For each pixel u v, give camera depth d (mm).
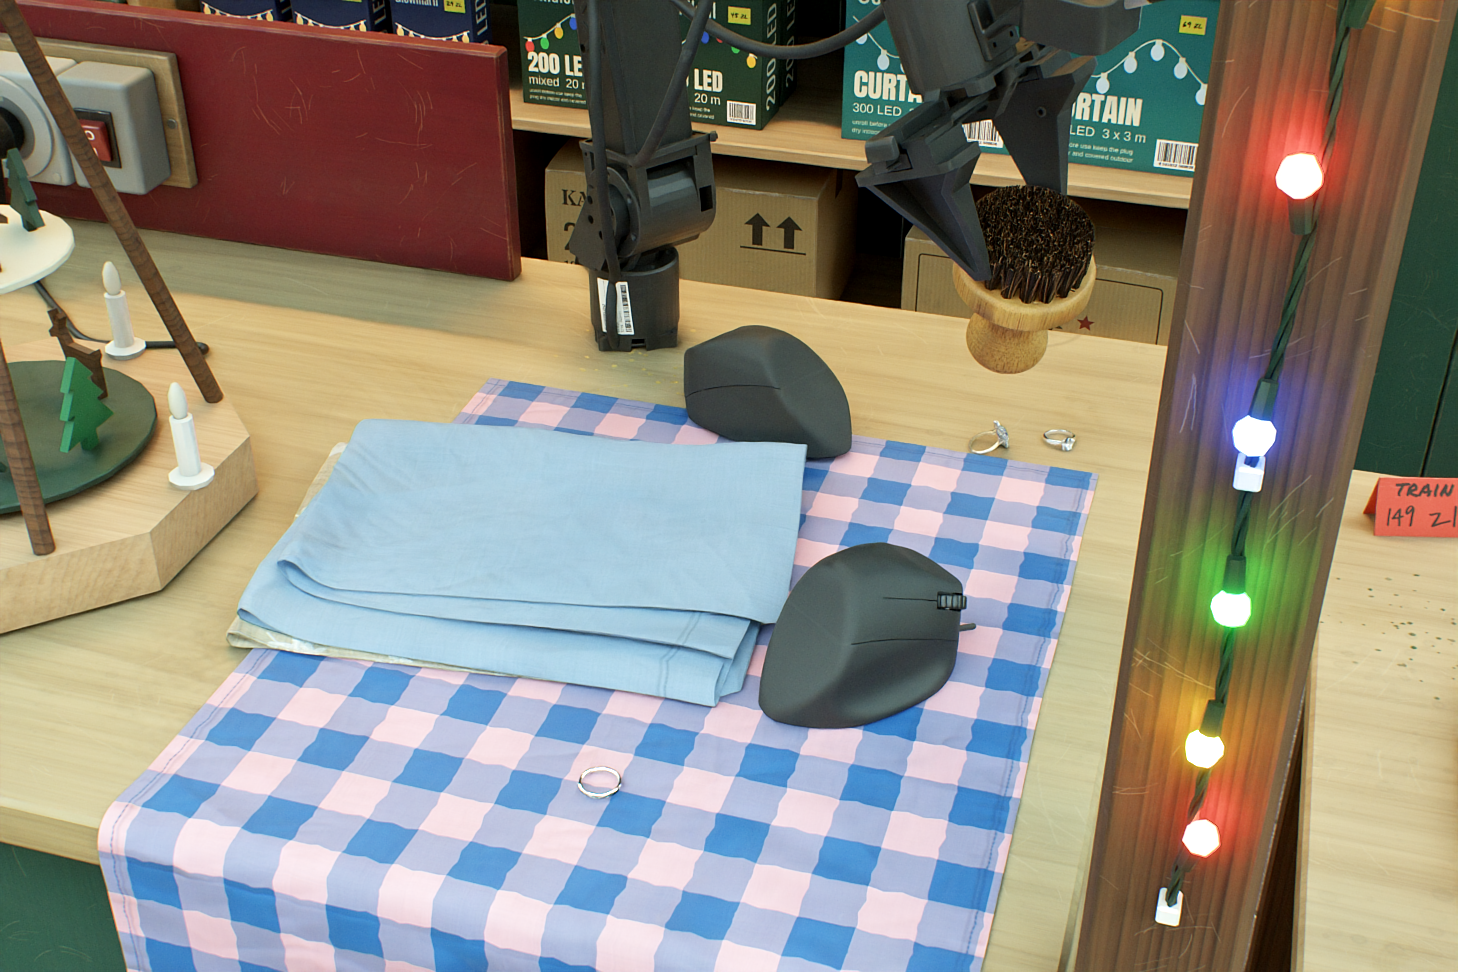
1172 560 579
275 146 1294
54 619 951
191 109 1299
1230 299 527
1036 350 984
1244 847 631
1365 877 932
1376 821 967
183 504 974
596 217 1146
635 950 755
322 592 944
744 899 778
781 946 752
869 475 1071
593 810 825
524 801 830
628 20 1086
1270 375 526
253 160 1306
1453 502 1192
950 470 1077
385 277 1301
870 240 3062
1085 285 941
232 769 849
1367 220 503
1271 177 505
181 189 1338
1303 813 980
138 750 862
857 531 1021
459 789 837
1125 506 1046
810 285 2698
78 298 1270
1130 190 2372
